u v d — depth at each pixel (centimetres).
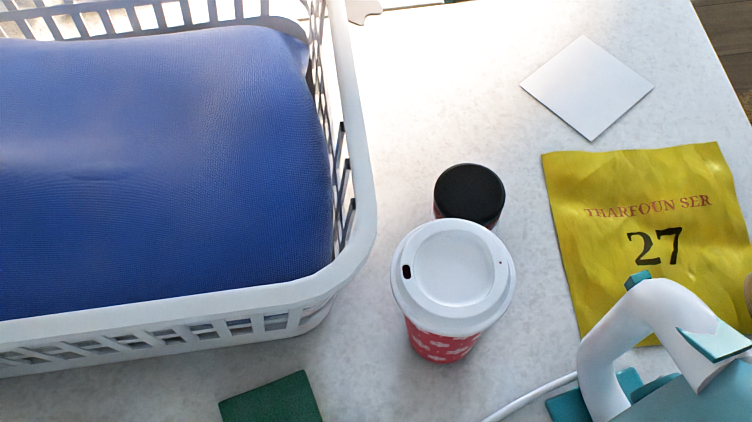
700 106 77.0
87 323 45.4
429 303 50.8
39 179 53.3
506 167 73.7
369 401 62.2
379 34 83.0
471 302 51.5
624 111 76.6
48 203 52.7
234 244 51.6
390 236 70.0
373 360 64.0
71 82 60.4
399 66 80.5
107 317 45.4
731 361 39.2
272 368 63.8
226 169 53.8
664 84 78.6
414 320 51.5
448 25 83.4
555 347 64.2
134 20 75.6
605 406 57.9
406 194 72.3
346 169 52.8
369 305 66.5
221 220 51.9
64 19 85.0
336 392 62.6
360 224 48.3
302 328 61.8
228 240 51.6
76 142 57.9
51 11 73.3
